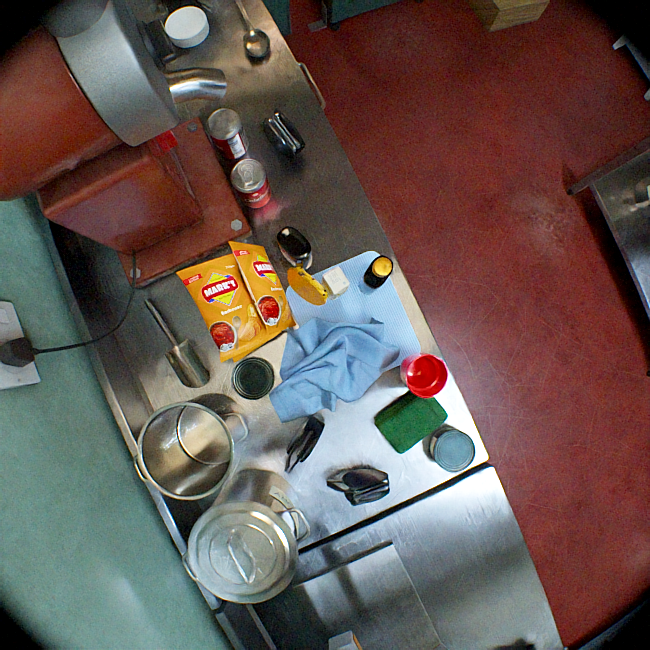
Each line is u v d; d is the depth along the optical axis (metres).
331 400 0.709
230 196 0.727
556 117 1.654
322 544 0.741
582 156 1.647
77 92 0.333
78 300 0.661
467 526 0.740
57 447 0.492
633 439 1.600
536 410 1.604
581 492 1.591
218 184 0.728
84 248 0.755
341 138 1.645
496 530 0.740
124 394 0.680
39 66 0.309
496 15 1.551
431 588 0.735
